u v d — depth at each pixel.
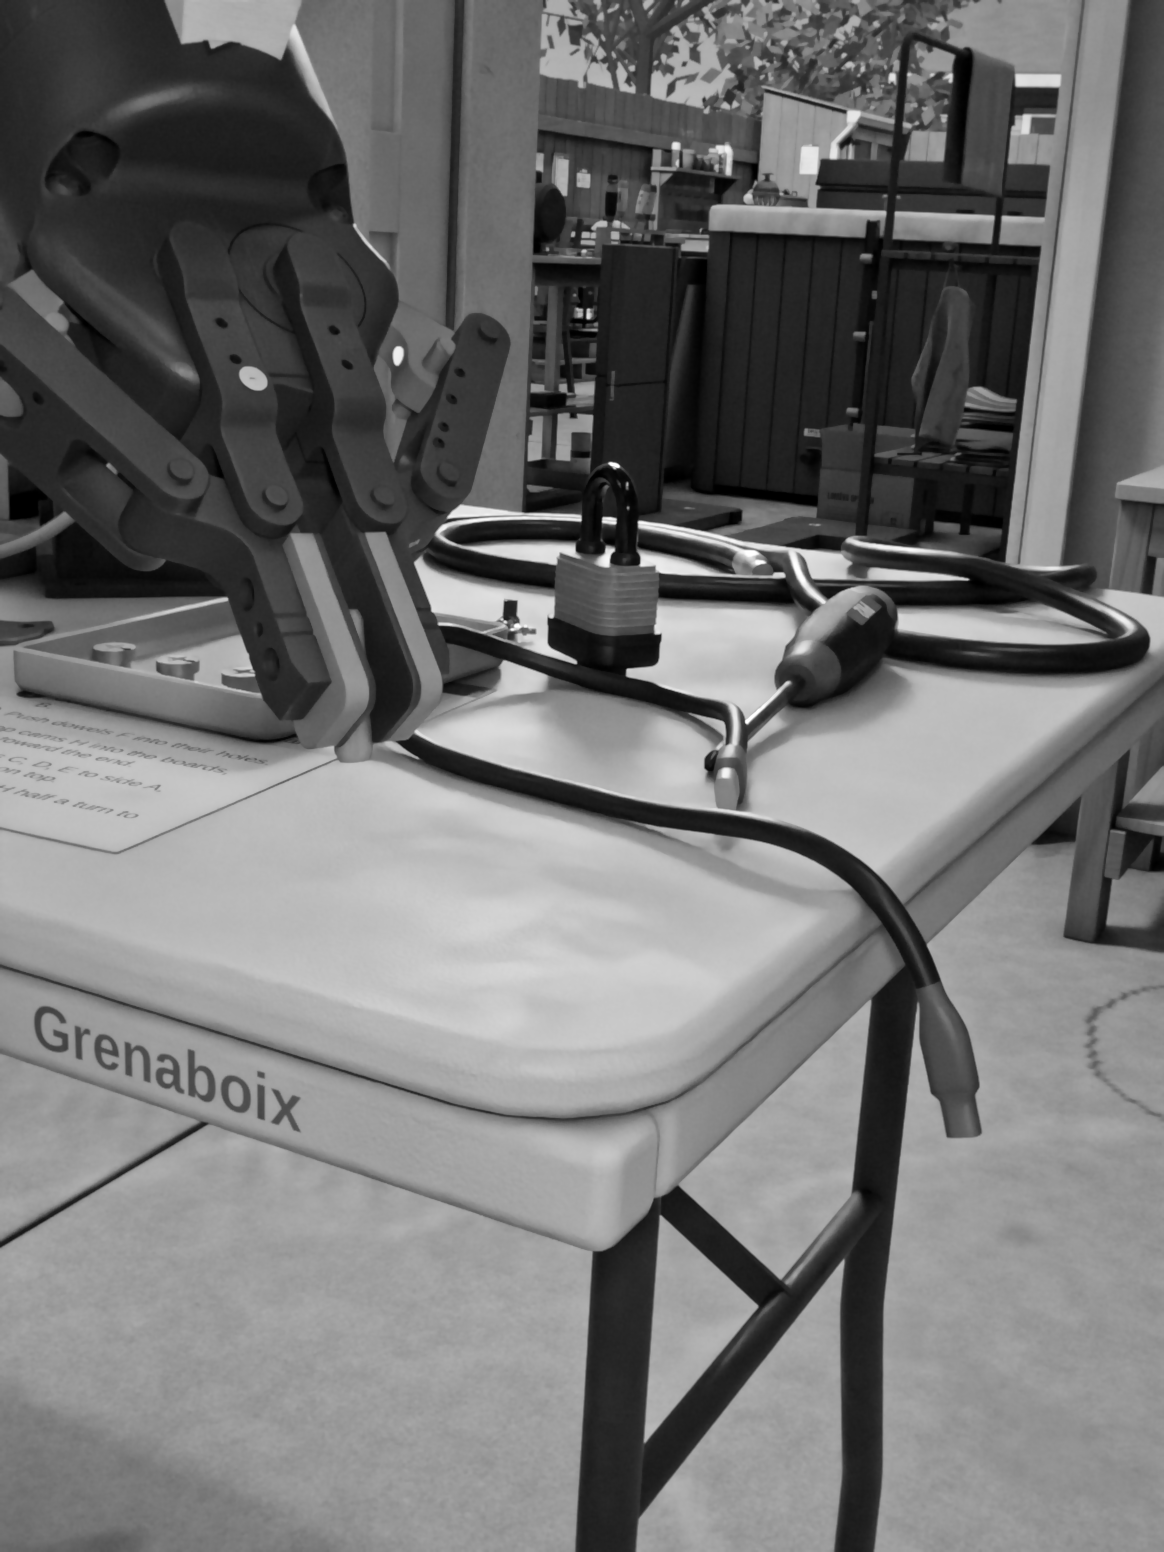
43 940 0.420
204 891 0.445
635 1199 0.374
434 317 2.802
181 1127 1.622
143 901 0.436
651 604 0.666
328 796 0.524
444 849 0.484
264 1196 1.513
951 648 0.729
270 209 0.391
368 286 0.395
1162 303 2.372
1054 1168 1.628
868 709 0.658
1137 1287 1.443
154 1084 0.418
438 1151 0.381
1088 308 2.331
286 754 0.562
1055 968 2.095
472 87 2.787
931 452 4.724
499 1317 1.360
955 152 4.816
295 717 0.349
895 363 5.599
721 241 5.777
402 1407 1.249
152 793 0.517
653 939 0.429
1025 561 2.447
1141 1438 1.256
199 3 0.362
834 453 5.265
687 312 5.900
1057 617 0.850
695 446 6.036
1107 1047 1.888
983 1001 1.990
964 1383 1.308
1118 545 2.057
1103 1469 1.221
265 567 0.346
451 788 0.538
